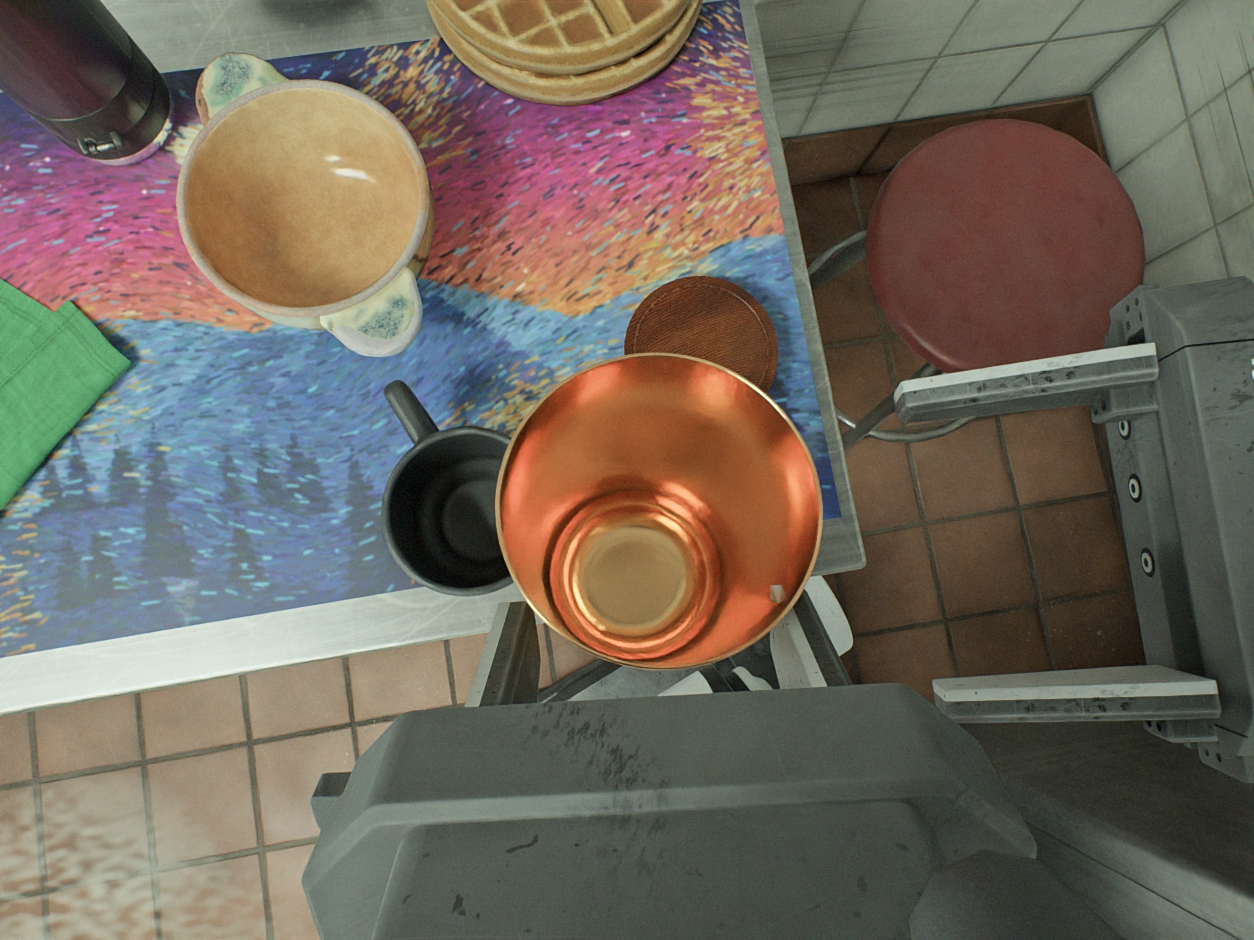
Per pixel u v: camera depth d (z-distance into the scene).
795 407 0.480
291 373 0.472
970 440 1.330
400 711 1.247
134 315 0.473
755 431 0.214
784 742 0.131
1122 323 0.227
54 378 0.461
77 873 1.203
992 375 0.214
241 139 0.437
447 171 0.491
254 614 0.455
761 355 0.463
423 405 0.473
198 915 1.202
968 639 1.290
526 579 0.210
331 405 0.471
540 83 0.478
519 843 0.120
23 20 0.372
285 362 0.473
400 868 0.119
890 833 0.116
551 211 0.490
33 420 0.455
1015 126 0.888
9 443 0.455
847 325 1.346
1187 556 0.202
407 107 0.495
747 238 0.492
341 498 0.464
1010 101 1.228
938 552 1.305
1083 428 1.338
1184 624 0.216
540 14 0.464
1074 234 0.873
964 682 0.220
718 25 0.508
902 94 1.155
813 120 1.184
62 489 0.460
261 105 0.426
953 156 0.881
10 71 0.393
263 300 0.442
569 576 0.296
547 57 0.462
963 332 0.856
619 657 0.281
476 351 0.478
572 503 0.279
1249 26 0.972
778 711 0.137
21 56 0.386
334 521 0.463
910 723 0.132
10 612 0.451
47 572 0.454
